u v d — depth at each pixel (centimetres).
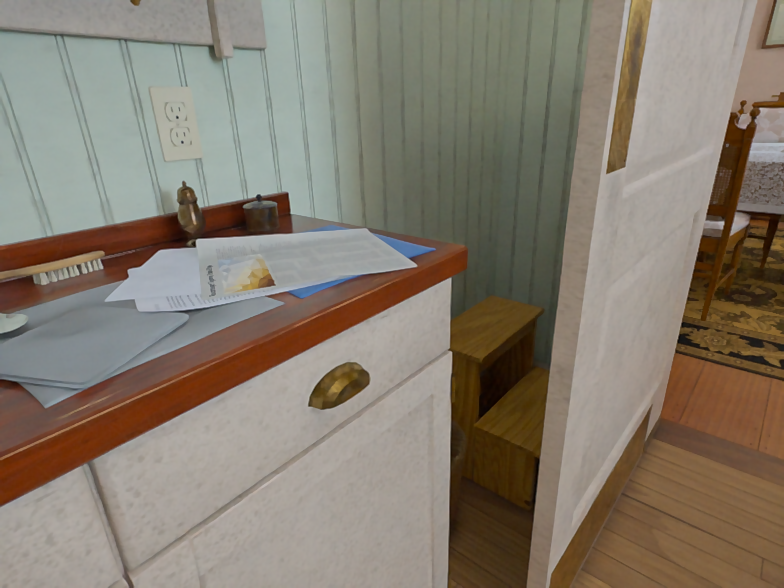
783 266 317.5
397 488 78.1
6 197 64.3
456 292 163.0
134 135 74.5
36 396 37.7
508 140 163.1
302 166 100.6
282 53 91.1
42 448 33.5
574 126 147.9
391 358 66.8
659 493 143.3
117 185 74.2
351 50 103.8
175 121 78.2
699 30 87.1
